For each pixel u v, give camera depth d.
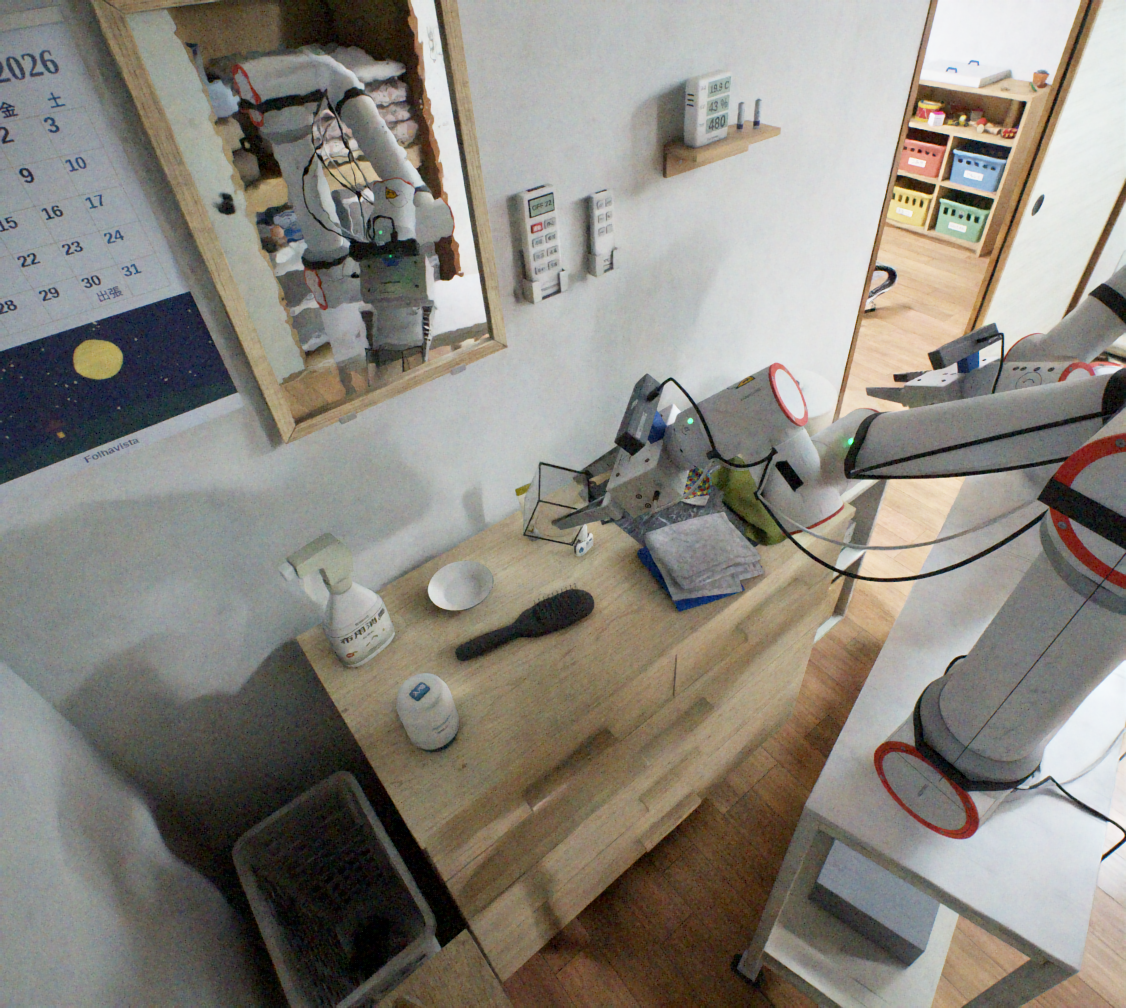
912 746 0.705
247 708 1.170
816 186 1.445
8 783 0.709
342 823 1.393
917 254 3.991
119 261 0.726
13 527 0.795
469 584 1.192
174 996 0.798
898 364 3.143
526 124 0.952
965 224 3.916
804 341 1.739
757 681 1.466
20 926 0.589
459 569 1.207
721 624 1.171
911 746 0.706
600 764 1.145
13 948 0.561
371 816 1.258
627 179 1.115
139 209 0.714
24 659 0.881
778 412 0.754
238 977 1.039
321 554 0.942
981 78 3.513
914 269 3.849
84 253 0.703
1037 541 1.171
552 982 1.452
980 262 3.879
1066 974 0.738
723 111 1.099
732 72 1.141
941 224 4.024
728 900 1.553
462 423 1.156
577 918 1.541
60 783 0.828
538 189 0.995
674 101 1.095
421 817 0.907
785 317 1.626
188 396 0.840
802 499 0.774
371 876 1.549
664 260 1.266
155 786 1.127
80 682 0.948
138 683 1.008
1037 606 0.533
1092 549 0.457
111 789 0.977
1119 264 3.239
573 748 1.045
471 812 0.940
